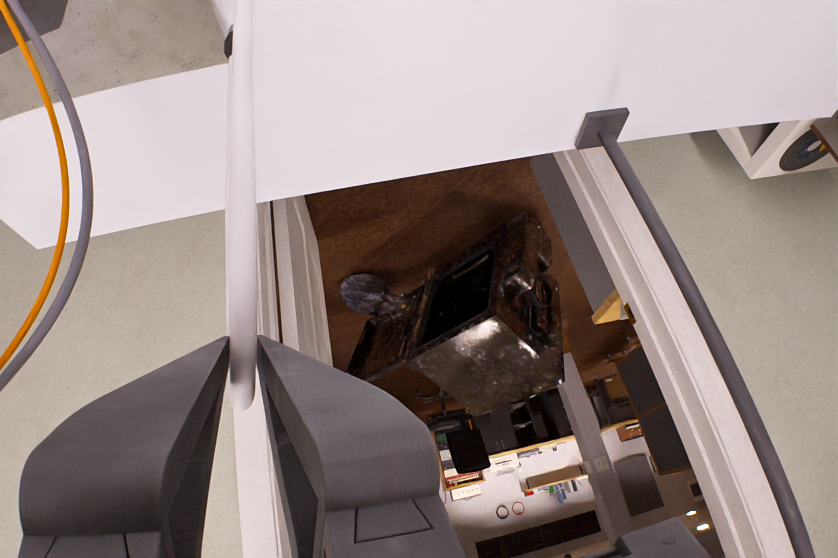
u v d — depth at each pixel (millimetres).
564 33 457
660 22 463
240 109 138
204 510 96
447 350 1991
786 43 516
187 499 91
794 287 981
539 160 1761
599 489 3721
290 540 98
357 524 66
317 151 531
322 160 545
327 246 2197
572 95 538
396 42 429
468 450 4552
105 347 883
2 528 702
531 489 6305
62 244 196
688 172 1137
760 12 468
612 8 439
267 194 576
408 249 2384
